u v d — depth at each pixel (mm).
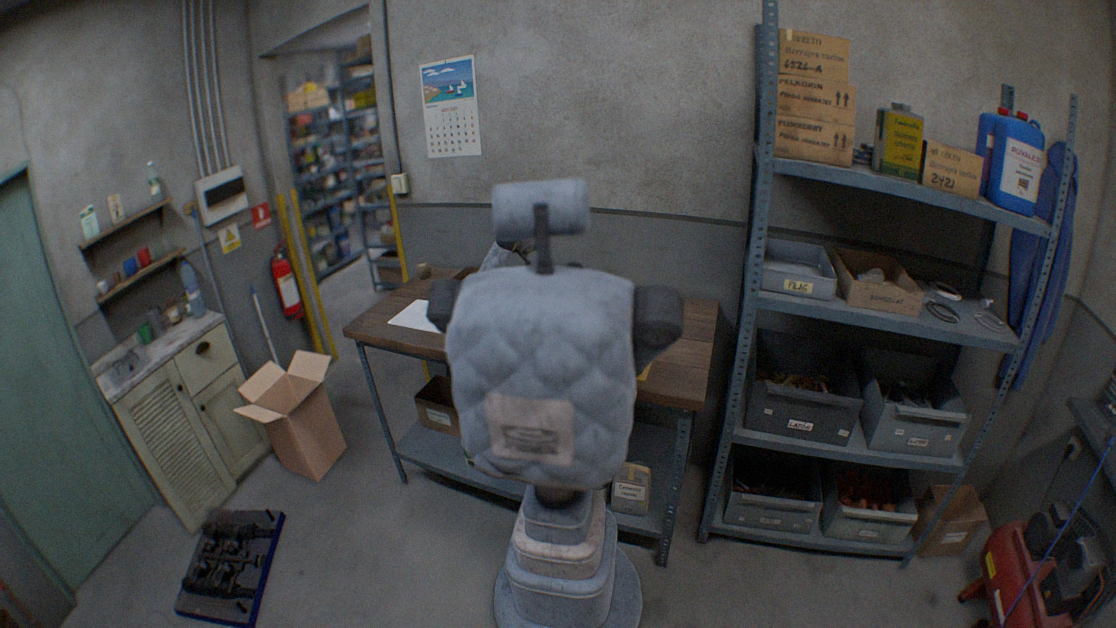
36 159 792
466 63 1622
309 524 1851
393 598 1563
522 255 1449
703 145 1478
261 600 1440
